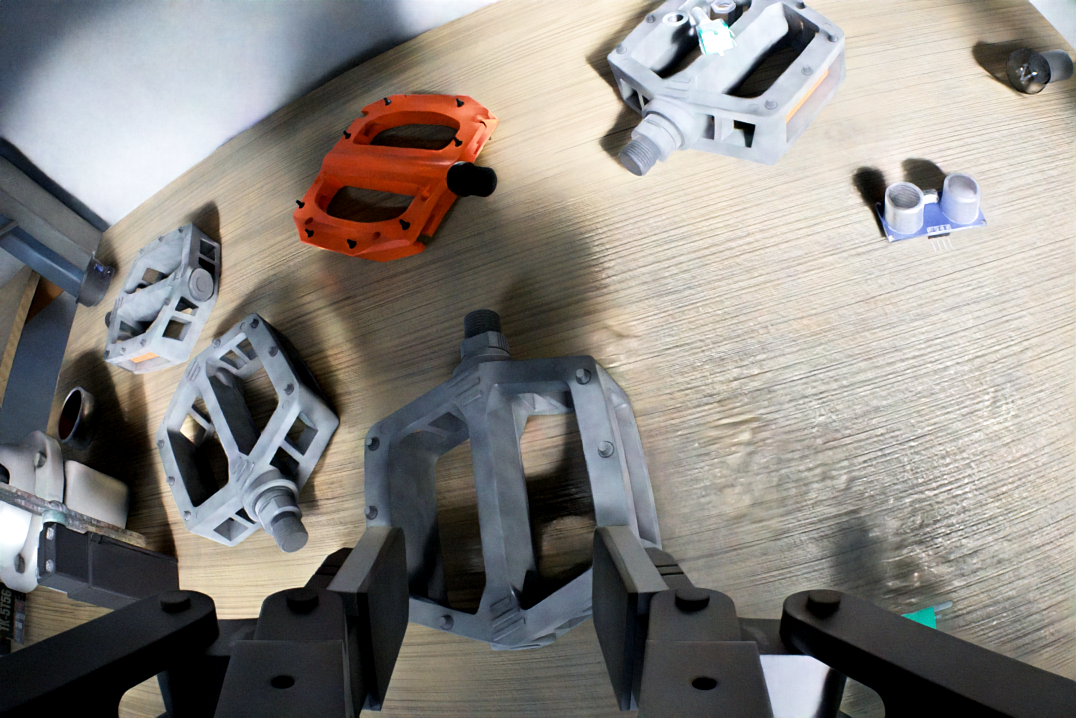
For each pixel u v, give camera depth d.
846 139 0.236
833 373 0.201
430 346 0.275
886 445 0.184
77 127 0.436
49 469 0.268
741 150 0.243
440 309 0.281
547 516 0.221
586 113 0.300
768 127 0.221
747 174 0.248
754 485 0.197
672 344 0.230
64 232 0.475
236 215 0.397
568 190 0.282
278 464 0.256
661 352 0.231
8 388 0.833
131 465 0.337
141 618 0.065
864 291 0.208
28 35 0.332
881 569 0.168
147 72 0.411
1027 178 0.194
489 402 0.212
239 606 0.258
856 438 0.189
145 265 0.382
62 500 0.273
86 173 0.488
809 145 0.242
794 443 0.197
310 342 0.308
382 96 0.384
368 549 0.106
